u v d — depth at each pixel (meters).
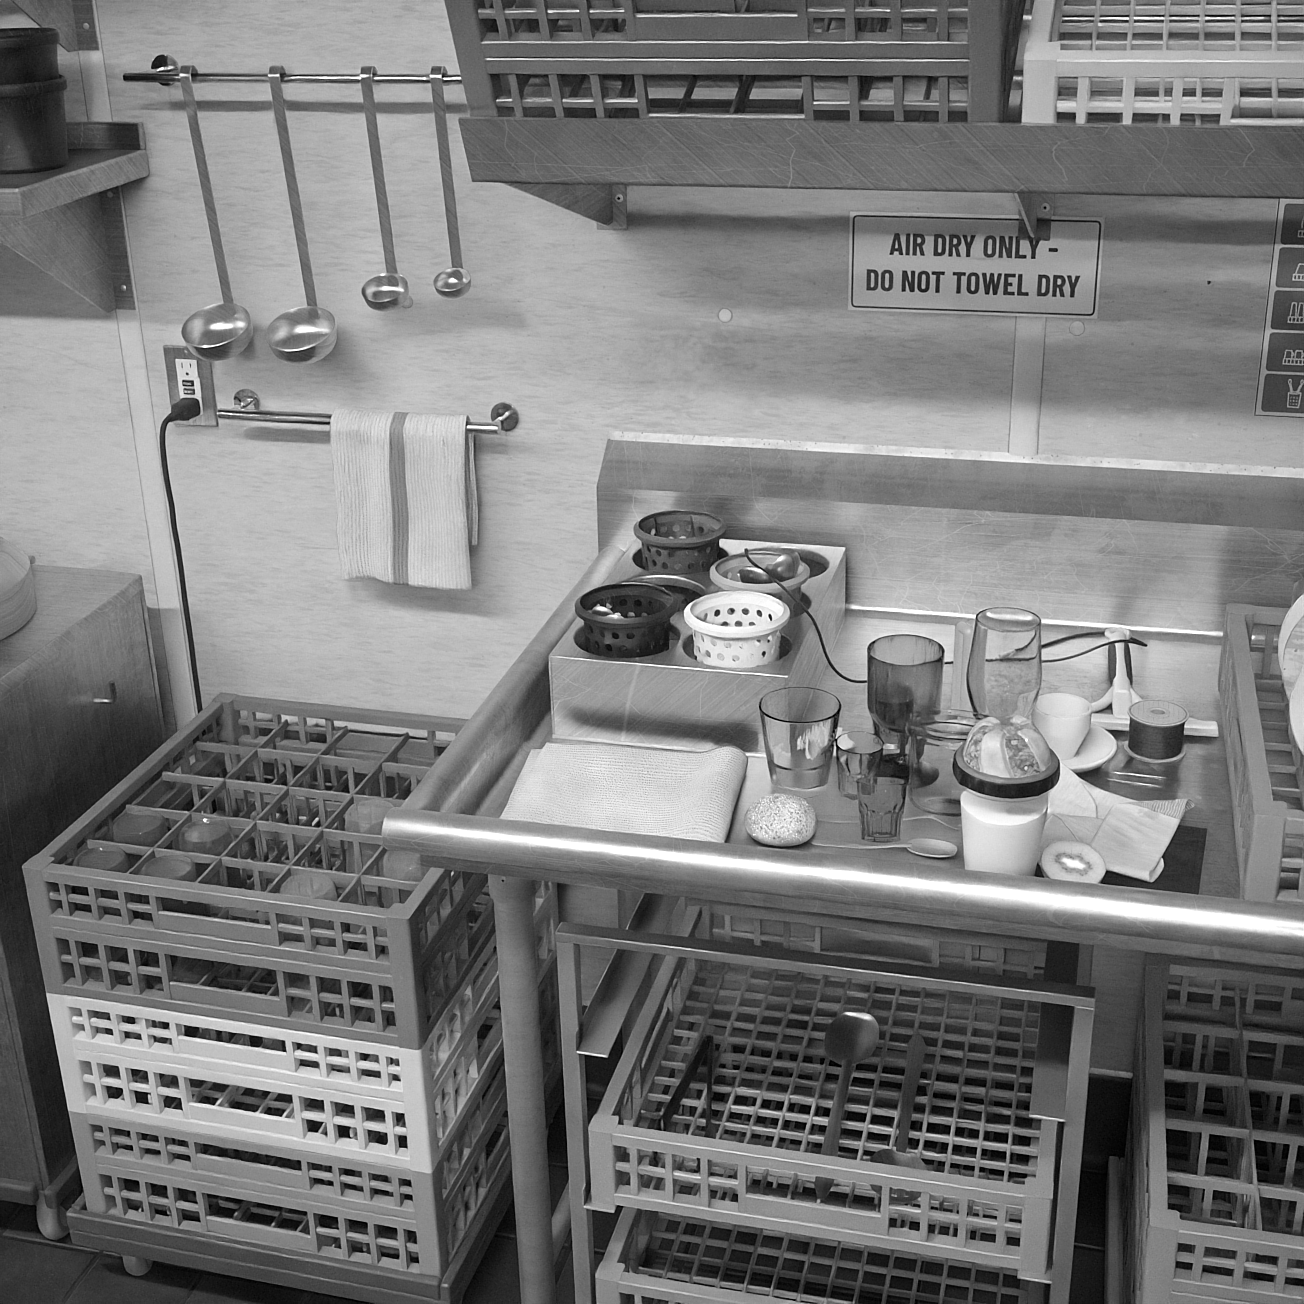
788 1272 2.184
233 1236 2.322
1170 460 2.201
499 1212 2.386
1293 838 1.739
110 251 2.445
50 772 2.324
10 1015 2.294
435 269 2.343
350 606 2.578
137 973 2.184
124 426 2.554
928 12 1.543
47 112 2.193
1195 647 2.185
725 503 2.299
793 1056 2.687
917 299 2.195
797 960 1.825
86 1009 2.229
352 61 2.261
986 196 2.132
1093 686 2.091
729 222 2.221
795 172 1.677
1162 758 1.914
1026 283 2.155
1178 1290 1.836
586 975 2.732
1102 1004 2.526
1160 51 1.535
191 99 2.234
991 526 2.222
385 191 2.232
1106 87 1.708
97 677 2.415
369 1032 2.117
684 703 1.943
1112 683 2.066
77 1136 2.320
